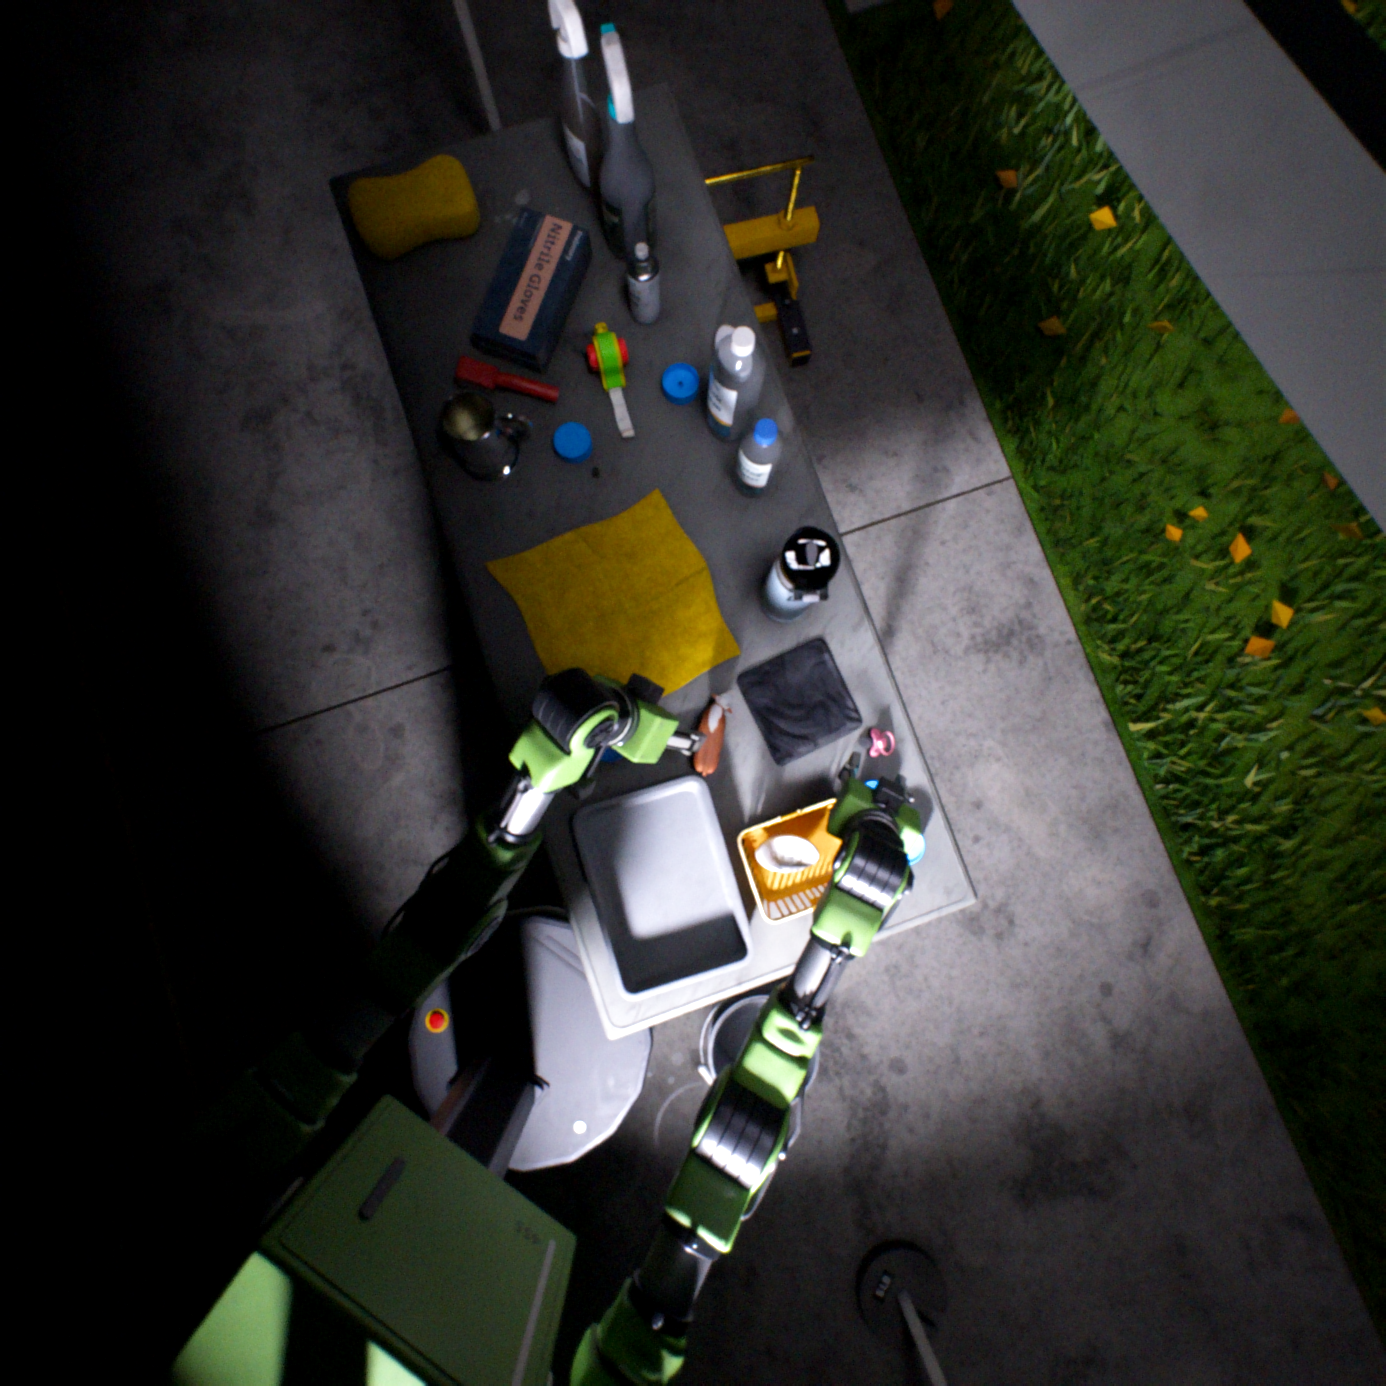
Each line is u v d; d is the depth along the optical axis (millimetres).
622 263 1228
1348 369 74
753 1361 1724
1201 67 78
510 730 1136
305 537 1915
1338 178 70
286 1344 600
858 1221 1764
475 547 1166
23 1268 1704
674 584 1163
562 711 679
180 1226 643
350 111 2054
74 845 1809
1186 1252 1779
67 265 1980
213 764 1843
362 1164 749
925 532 1964
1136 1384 1743
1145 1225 1782
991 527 1971
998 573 1957
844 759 1144
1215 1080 1825
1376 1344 1769
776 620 1148
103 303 1971
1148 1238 1779
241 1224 654
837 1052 1807
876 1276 1712
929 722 1906
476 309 1211
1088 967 1847
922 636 1931
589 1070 1540
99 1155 1733
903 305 2036
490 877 773
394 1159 782
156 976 1778
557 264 1159
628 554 1166
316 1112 716
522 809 747
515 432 1189
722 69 2102
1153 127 86
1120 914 1864
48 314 1963
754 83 2099
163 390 1949
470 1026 1543
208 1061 1765
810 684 1151
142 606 1883
